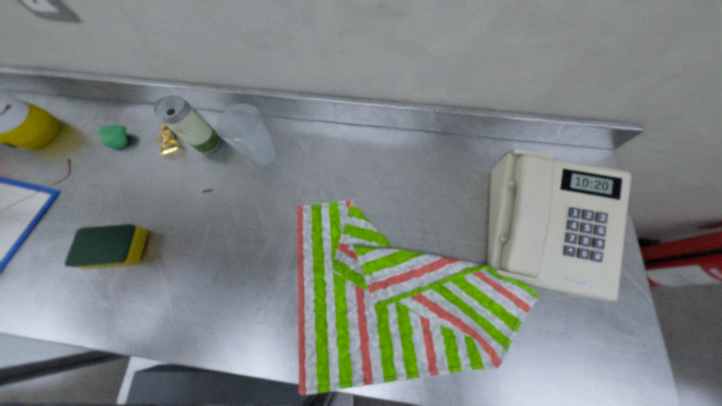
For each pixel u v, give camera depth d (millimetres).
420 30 333
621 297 380
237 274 404
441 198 446
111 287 400
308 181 464
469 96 423
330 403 488
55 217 447
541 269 372
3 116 443
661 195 631
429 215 434
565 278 368
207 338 370
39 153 499
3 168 487
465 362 349
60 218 446
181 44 405
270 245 420
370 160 478
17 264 417
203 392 846
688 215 710
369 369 348
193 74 463
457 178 460
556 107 420
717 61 318
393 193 451
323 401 435
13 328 380
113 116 531
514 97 413
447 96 430
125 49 430
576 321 369
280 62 411
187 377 863
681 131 432
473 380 344
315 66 409
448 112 444
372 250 380
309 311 377
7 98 447
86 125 523
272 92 468
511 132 469
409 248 414
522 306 374
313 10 327
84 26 398
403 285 373
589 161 468
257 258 413
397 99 452
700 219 723
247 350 363
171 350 365
